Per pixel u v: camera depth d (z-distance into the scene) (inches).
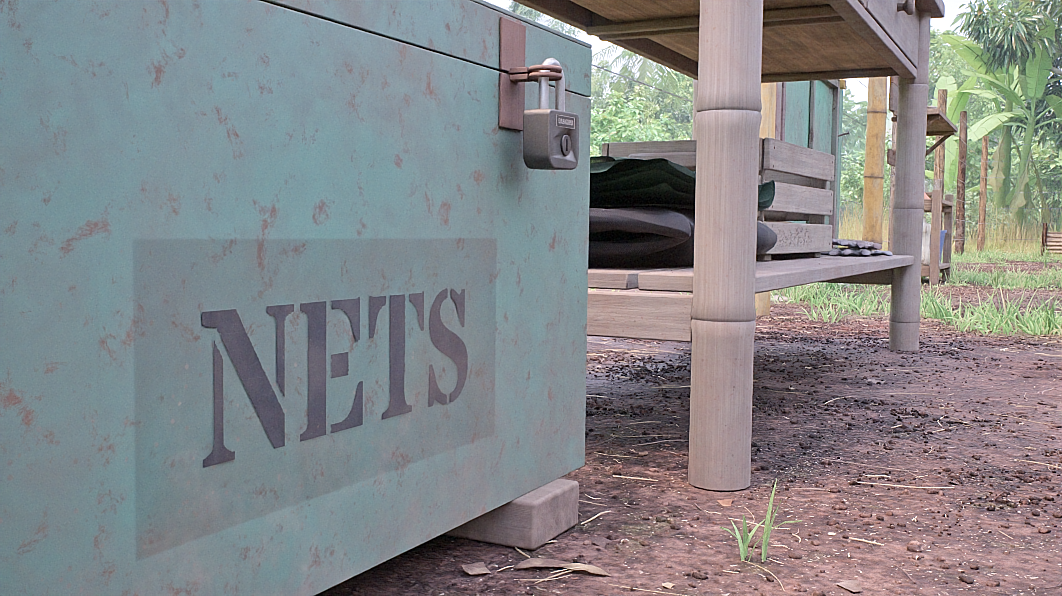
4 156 17.03
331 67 24.51
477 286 31.11
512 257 33.03
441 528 29.83
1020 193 832.92
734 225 41.14
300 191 23.69
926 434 54.23
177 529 20.76
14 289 17.29
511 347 33.22
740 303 41.40
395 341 27.32
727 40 40.73
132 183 19.40
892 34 77.43
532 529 33.57
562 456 37.05
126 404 19.49
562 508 35.35
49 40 17.69
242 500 22.40
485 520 34.35
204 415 21.29
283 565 23.70
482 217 31.21
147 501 20.04
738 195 41.08
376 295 26.51
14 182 17.21
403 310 27.60
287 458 23.67
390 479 27.42
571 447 37.71
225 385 21.80
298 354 23.87
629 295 43.85
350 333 25.60
